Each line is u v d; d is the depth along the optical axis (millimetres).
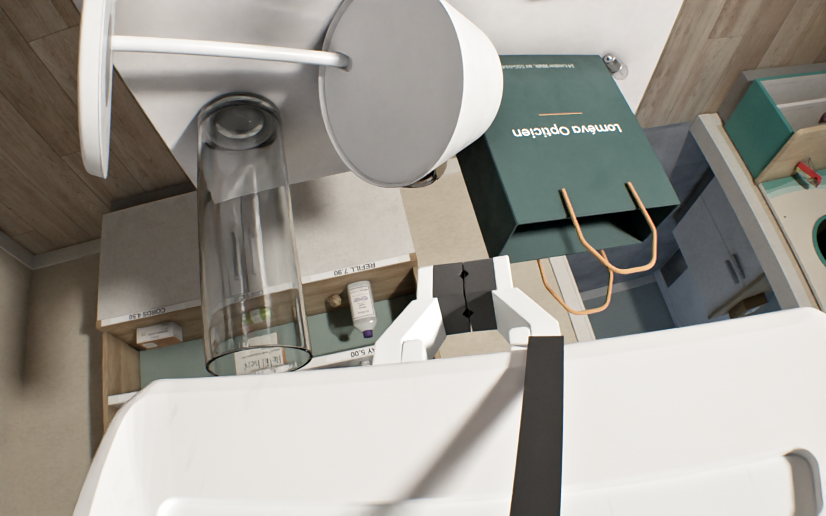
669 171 2925
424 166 468
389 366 132
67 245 2266
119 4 428
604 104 588
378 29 474
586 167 537
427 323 158
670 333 120
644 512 92
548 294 2078
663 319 4436
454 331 170
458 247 2188
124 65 491
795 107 2035
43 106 1538
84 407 1940
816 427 91
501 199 517
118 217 1966
